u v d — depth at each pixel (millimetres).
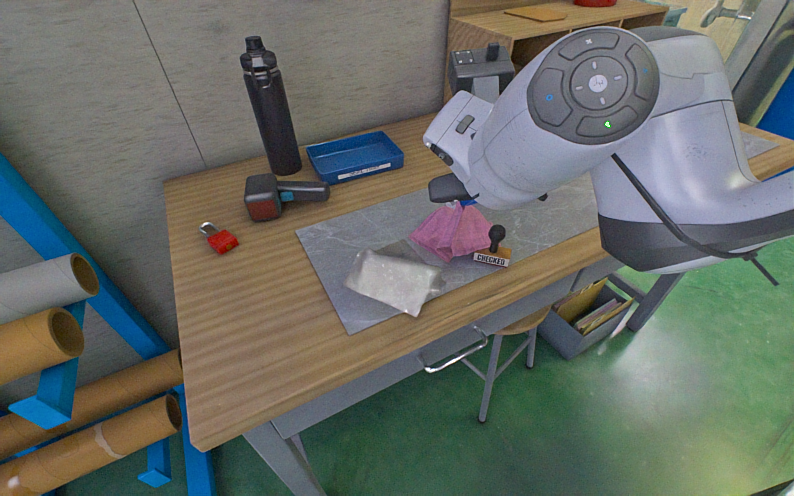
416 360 611
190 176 837
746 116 2097
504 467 1079
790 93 1704
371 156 871
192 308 554
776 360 1300
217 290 579
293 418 538
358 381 561
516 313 688
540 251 622
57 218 773
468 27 854
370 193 765
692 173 239
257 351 496
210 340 511
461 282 572
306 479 749
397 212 709
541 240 638
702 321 1428
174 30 682
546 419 1175
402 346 504
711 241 231
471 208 583
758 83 1913
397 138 944
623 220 270
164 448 868
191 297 570
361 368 488
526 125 225
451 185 425
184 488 1064
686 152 239
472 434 1149
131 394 894
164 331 1105
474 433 1151
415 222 685
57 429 849
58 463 767
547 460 1089
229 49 741
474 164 328
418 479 1063
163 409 838
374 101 960
